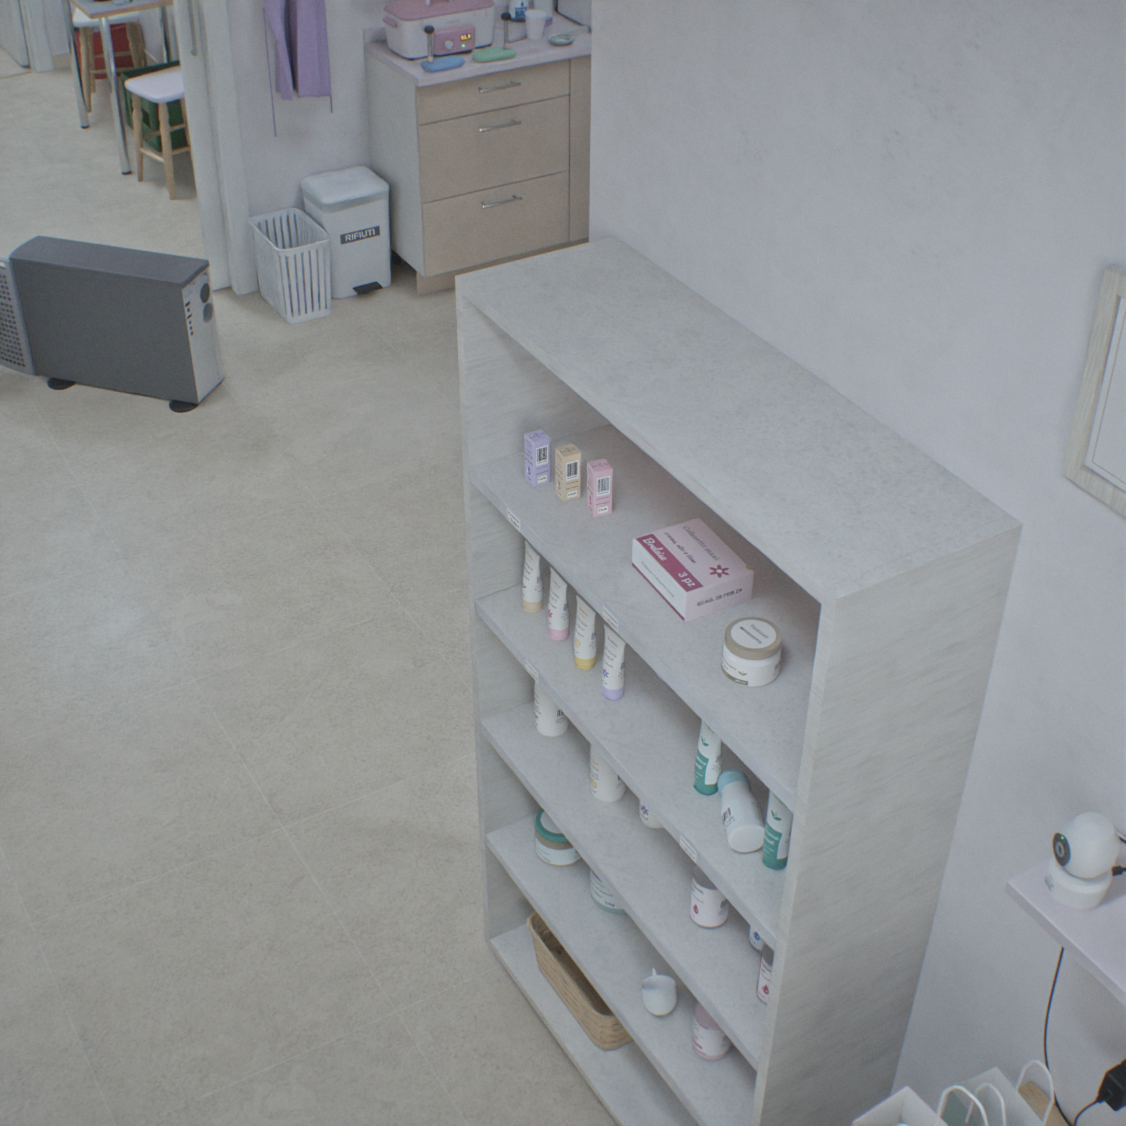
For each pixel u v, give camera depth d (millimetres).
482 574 2621
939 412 1870
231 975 3212
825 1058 2279
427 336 5453
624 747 2354
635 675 2488
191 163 6735
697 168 2161
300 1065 3035
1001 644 1901
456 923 3338
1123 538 1662
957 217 1736
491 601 2639
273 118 5360
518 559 2647
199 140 5377
